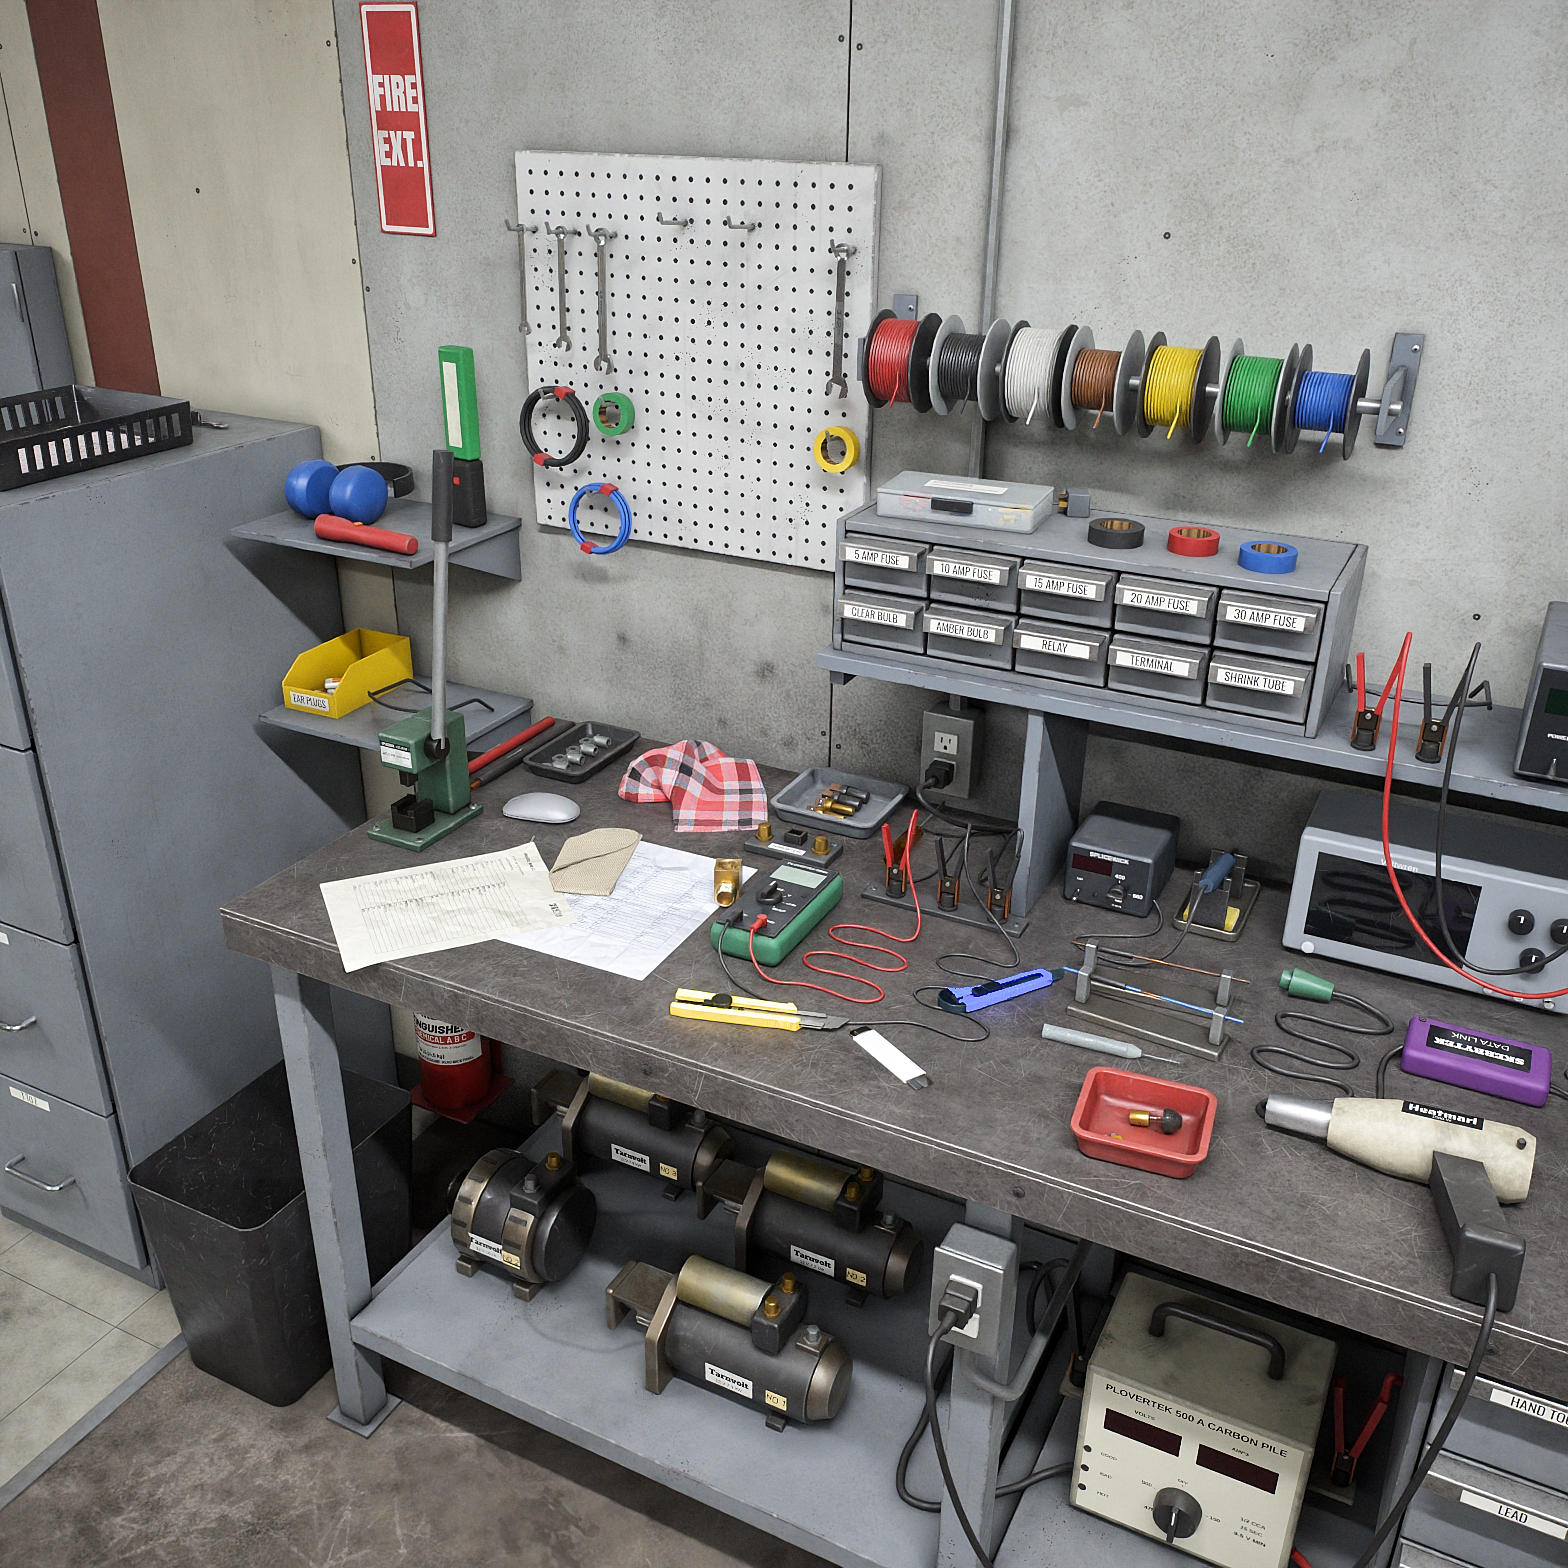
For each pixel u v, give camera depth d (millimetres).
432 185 2145
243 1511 2118
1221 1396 1730
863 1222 2142
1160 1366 1769
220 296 2407
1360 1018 1666
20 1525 2094
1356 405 1571
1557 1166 1443
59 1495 2138
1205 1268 1379
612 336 2081
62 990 2246
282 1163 2482
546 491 2234
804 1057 1589
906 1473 1927
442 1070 2678
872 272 1875
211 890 2409
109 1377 2332
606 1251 2283
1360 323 1660
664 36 1902
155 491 2149
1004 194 1784
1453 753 1512
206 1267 2181
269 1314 2178
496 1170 2192
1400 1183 1419
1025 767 1775
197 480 2212
